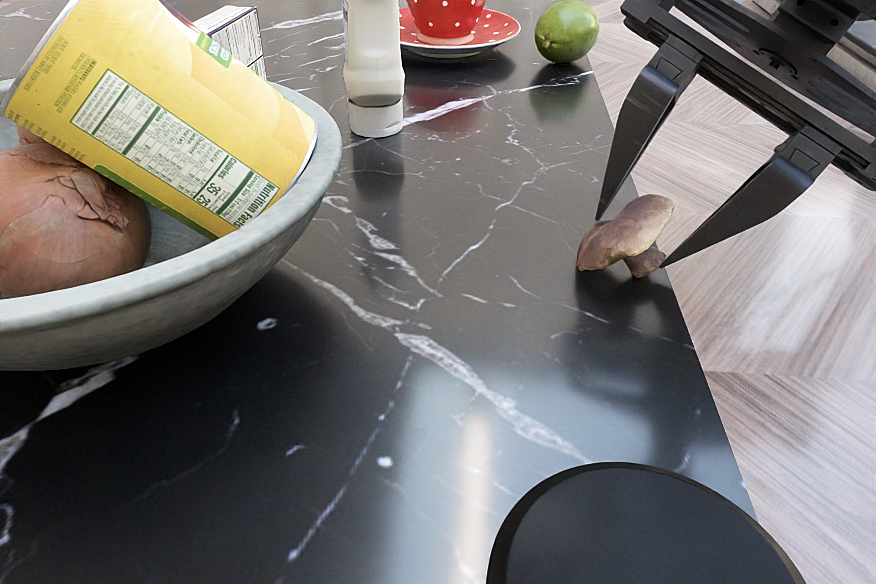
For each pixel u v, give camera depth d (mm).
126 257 277
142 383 273
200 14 751
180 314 227
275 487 233
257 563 209
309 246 360
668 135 492
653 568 127
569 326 307
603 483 143
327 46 658
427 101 539
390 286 331
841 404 270
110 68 229
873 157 279
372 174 431
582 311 317
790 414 265
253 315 311
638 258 328
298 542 215
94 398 266
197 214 270
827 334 306
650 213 309
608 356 291
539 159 453
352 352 291
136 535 217
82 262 261
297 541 216
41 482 233
